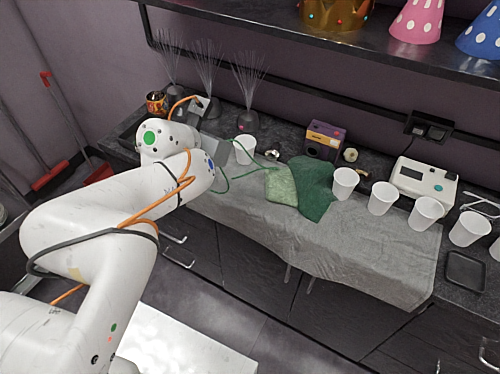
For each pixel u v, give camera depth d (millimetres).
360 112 1067
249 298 1531
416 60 640
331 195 970
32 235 324
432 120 936
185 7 820
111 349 305
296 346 1555
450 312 833
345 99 1047
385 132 1072
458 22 748
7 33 1623
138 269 326
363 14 707
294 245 945
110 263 301
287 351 1541
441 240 901
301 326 1444
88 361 276
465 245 879
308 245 917
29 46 1734
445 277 823
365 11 704
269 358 1522
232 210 1002
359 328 1165
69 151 2214
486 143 919
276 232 956
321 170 955
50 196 2157
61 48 1670
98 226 319
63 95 2009
